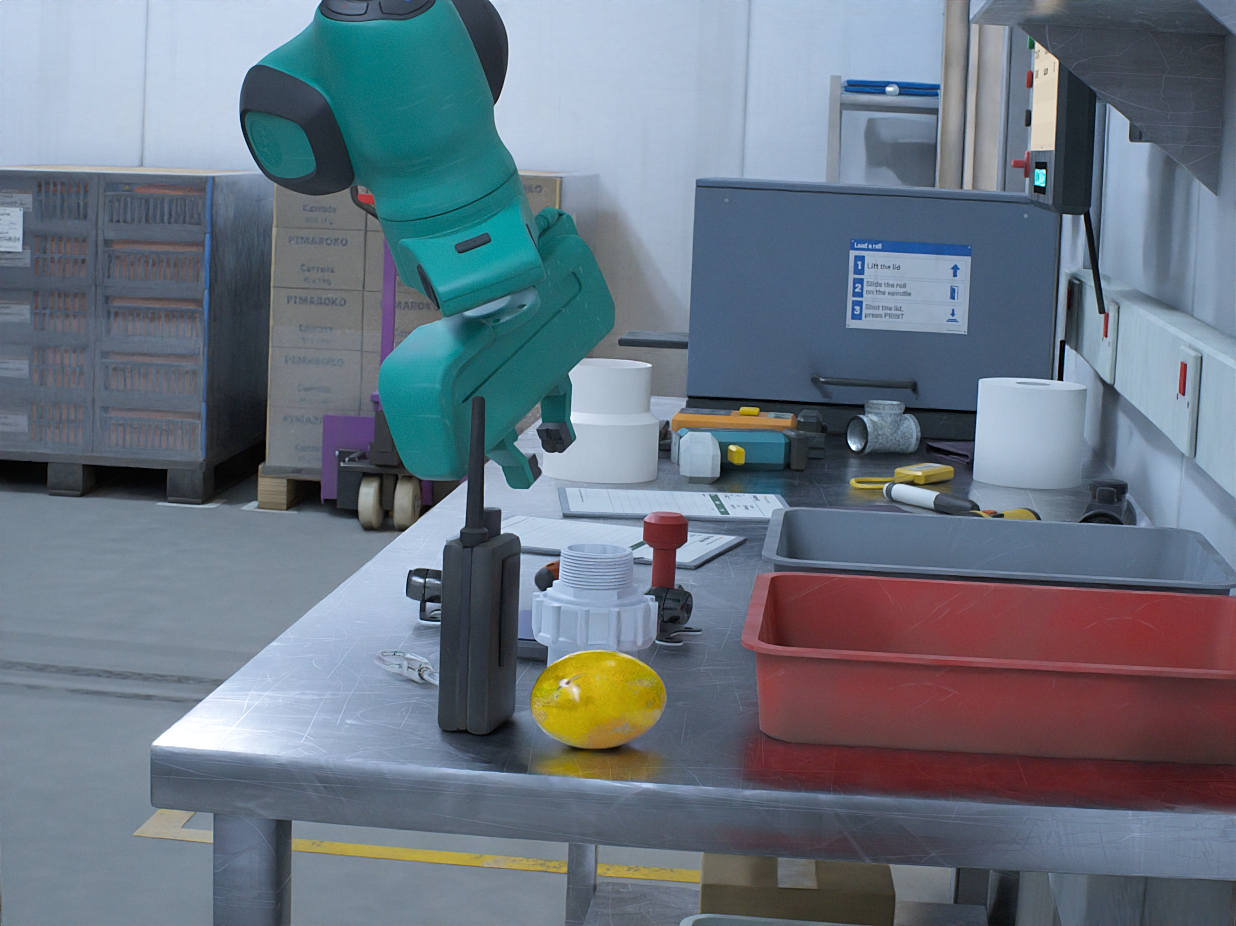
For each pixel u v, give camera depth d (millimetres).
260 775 1320
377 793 1314
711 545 2052
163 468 7887
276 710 1417
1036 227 2864
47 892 3813
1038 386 2535
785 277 2906
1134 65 2133
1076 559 1889
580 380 2431
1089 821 1270
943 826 1280
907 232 2882
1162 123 2136
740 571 1955
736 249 2909
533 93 8857
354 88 1334
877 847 1285
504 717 1402
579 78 8831
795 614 1615
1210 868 1265
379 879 3994
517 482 1455
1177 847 1266
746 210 2902
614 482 2429
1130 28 2110
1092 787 1311
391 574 1876
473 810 1308
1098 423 3102
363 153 1358
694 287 2920
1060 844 1273
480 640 1369
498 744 1362
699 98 8789
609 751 1357
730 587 1882
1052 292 2870
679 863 4162
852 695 1379
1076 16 1991
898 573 1667
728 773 1319
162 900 3814
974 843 1279
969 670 1367
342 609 1730
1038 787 1309
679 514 1763
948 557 1900
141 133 9045
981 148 6824
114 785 4477
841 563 1667
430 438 1369
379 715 1418
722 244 2910
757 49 8744
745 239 2906
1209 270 2183
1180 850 1266
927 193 2874
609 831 1301
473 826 1310
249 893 1361
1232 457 1705
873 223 2886
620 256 8890
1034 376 2885
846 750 1380
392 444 7400
